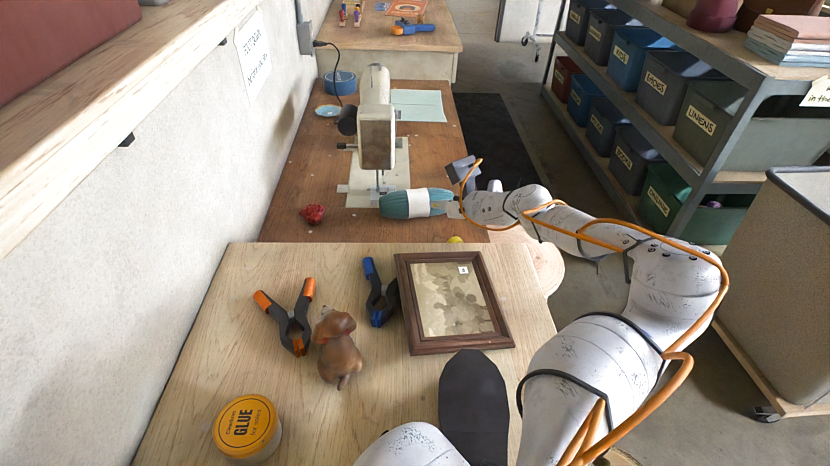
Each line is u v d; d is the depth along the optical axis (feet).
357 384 2.129
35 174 0.407
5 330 1.230
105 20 0.634
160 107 2.048
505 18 15.407
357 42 6.061
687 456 4.696
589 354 1.167
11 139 0.419
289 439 1.915
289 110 4.614
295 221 3.694
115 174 1.716
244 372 2.159
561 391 1.082
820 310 4.282
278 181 4.177
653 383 1.259
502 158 9.418
